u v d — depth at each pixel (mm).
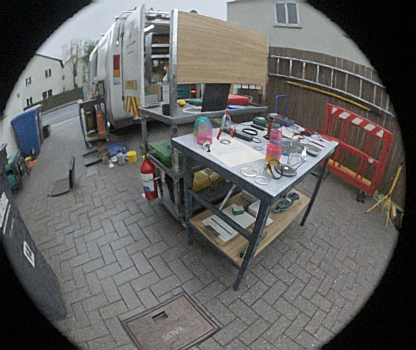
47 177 2121
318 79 2145
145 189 1360
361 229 1349
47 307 551
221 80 1074
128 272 1121
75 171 2266
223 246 1030
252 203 1356
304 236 1396
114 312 840
